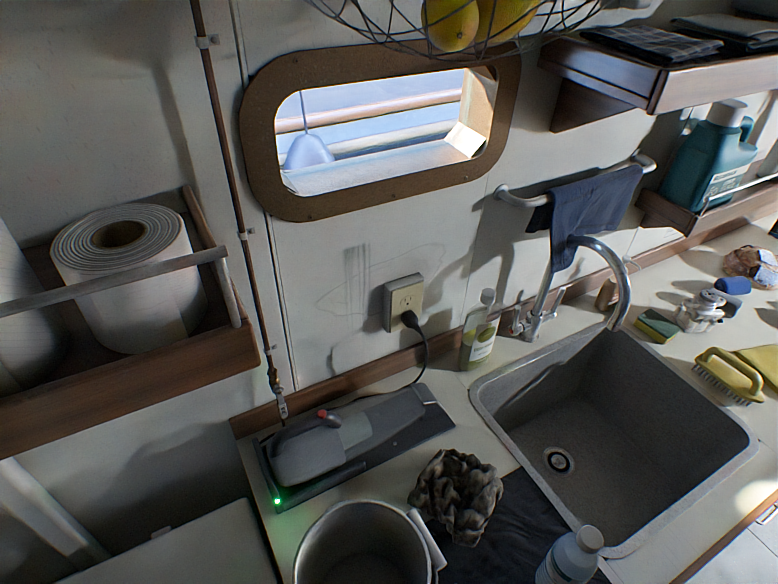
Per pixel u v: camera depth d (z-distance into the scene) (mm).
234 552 840
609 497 1193
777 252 1555
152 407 803
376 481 902
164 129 549
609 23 792
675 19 811
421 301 955
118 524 950
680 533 846
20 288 368
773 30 746
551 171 956
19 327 371
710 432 1094
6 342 363
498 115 785
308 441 840
